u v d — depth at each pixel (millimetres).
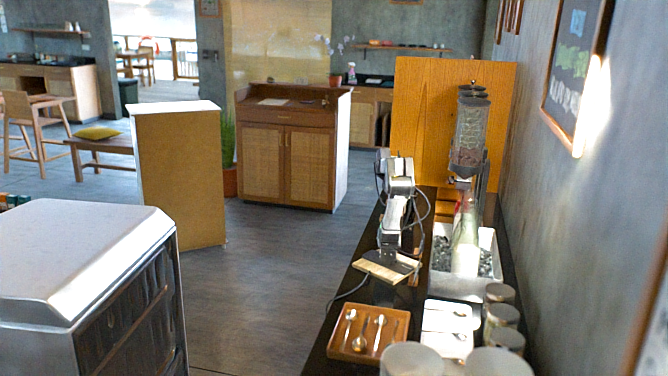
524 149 1998
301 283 3364
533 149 1796
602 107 1045
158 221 1995
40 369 1456
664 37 773
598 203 1000
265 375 2508
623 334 801
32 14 7591
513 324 1385
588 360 954
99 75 7670
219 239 3756
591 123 1111
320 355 1367
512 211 2129
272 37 6770
